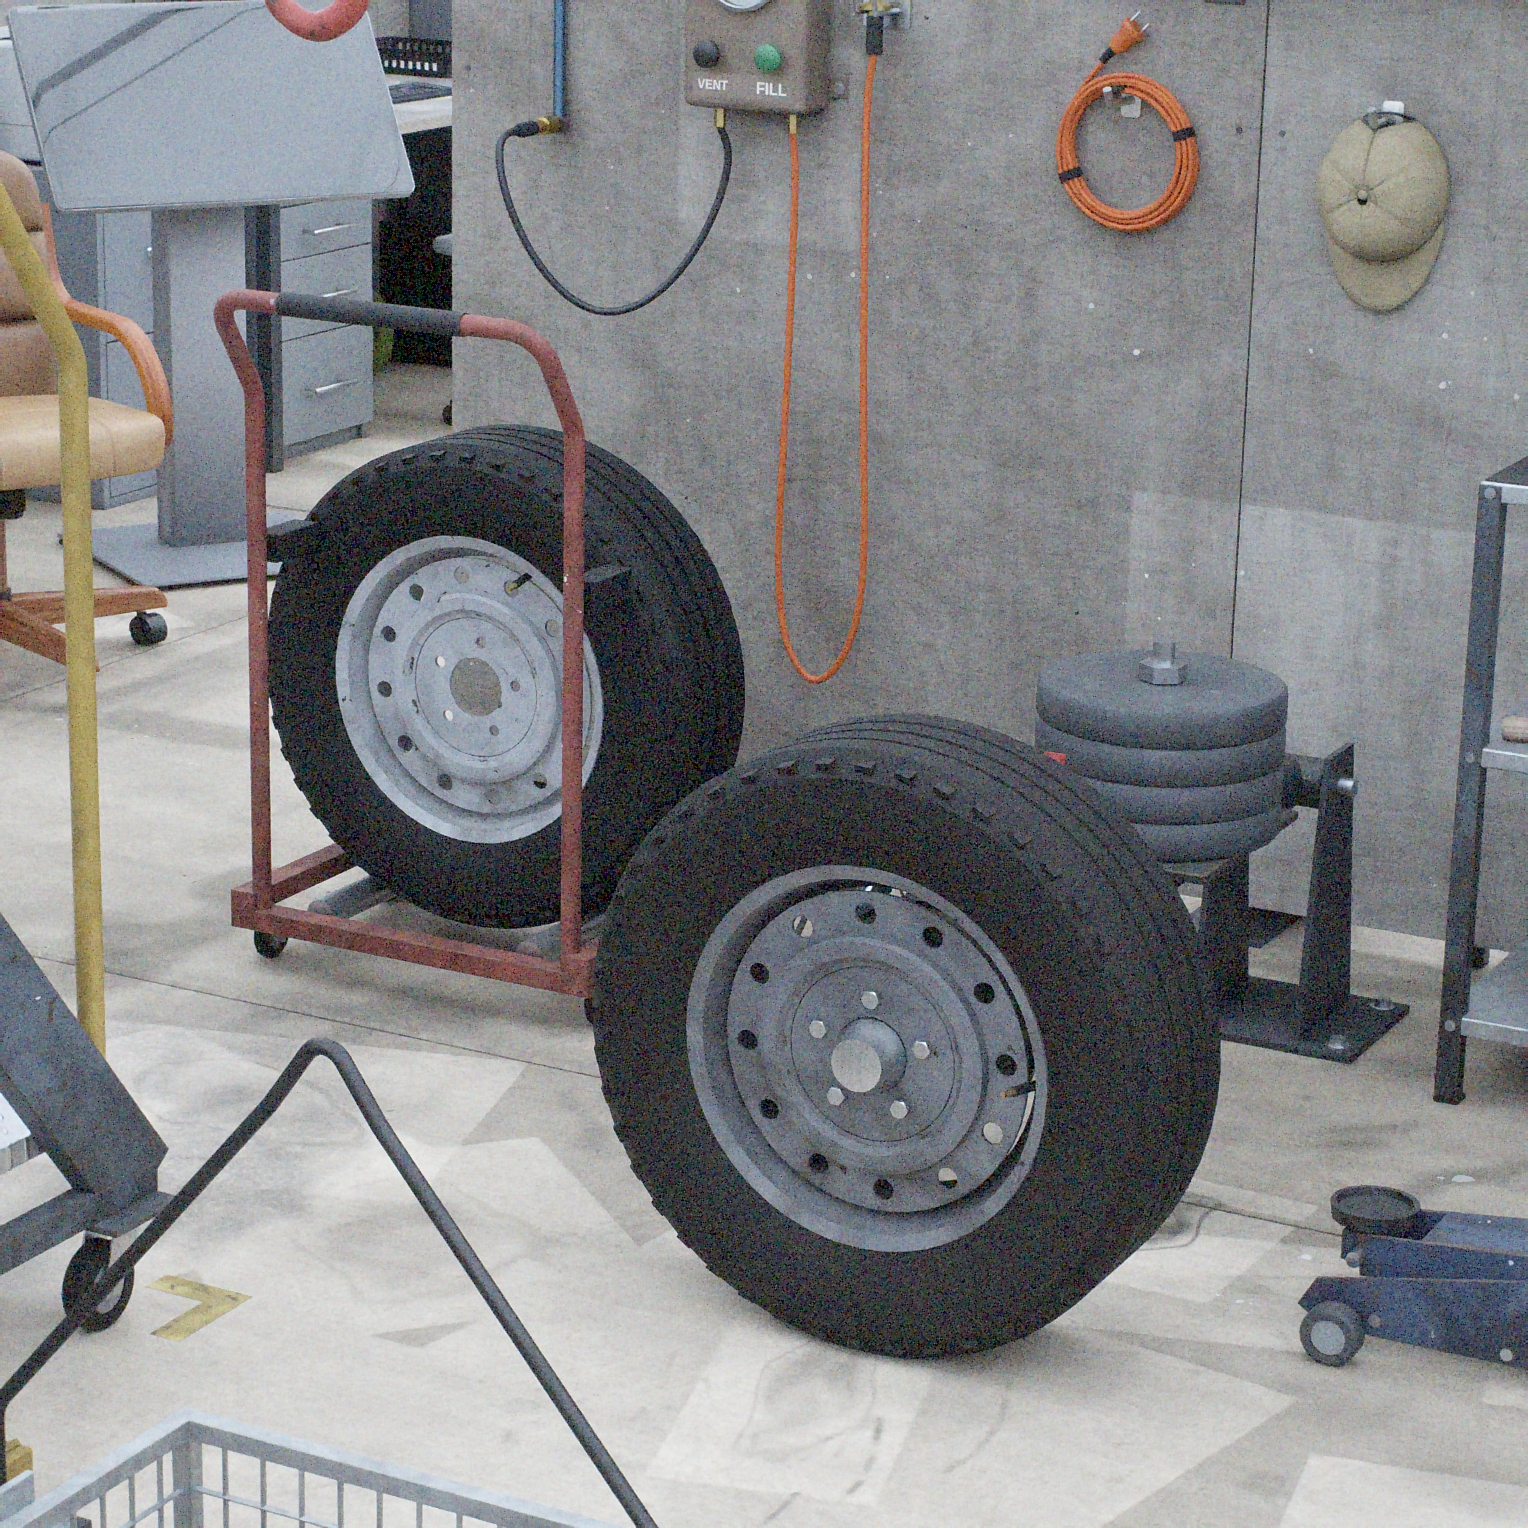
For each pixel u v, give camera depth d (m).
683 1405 4.117
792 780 4.100
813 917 4.176
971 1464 3.998
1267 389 5.403
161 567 7.661
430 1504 3.254
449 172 10.158
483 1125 4.880
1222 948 5.327
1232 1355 4.268
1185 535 5.514
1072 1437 4.063
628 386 5.890
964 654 5.727
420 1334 4.275
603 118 5.801
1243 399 5.424
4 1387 3.156
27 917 5.630
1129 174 5.424
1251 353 5.402
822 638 5.834
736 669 5.293
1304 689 5.484
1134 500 5.539
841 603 5.805
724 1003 4.270
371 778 5.443
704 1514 3.879
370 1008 5.288
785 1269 4.249
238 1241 4.512
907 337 5.648
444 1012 5.278
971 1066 4.109
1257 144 5.325
